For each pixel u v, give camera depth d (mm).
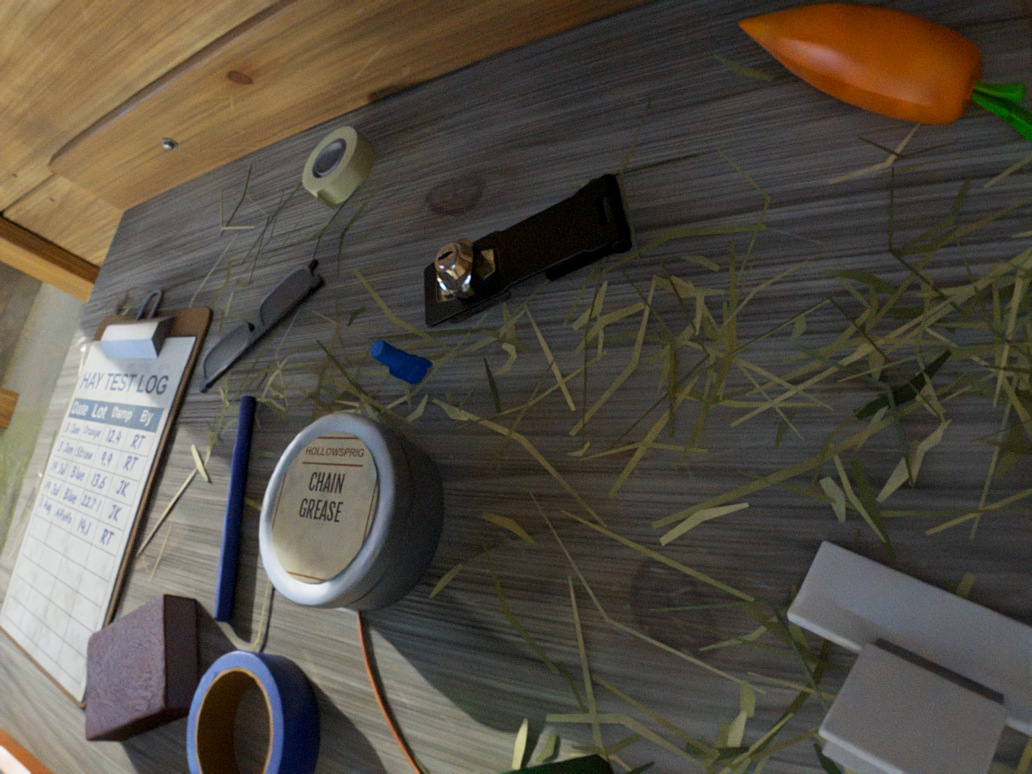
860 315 254
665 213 321
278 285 465
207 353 478
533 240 345
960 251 239
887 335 244
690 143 329
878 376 241
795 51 272
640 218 328
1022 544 198
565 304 334
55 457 593
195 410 485
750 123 314
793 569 235
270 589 374
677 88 346
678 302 300
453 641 299
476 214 393
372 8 415
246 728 347
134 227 696
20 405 3128
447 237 399
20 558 568
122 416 539
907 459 225
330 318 432
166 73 532
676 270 307
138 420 520
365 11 419
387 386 380
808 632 225
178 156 611
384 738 299
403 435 359
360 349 405
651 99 351
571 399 312
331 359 413
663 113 345
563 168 369
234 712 354
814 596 217
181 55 509
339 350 415
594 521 284
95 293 693
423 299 390
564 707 261
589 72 387
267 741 335
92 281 958
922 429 228
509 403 330
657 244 316
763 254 286
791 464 249
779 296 275
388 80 479
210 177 626
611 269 326
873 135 277
